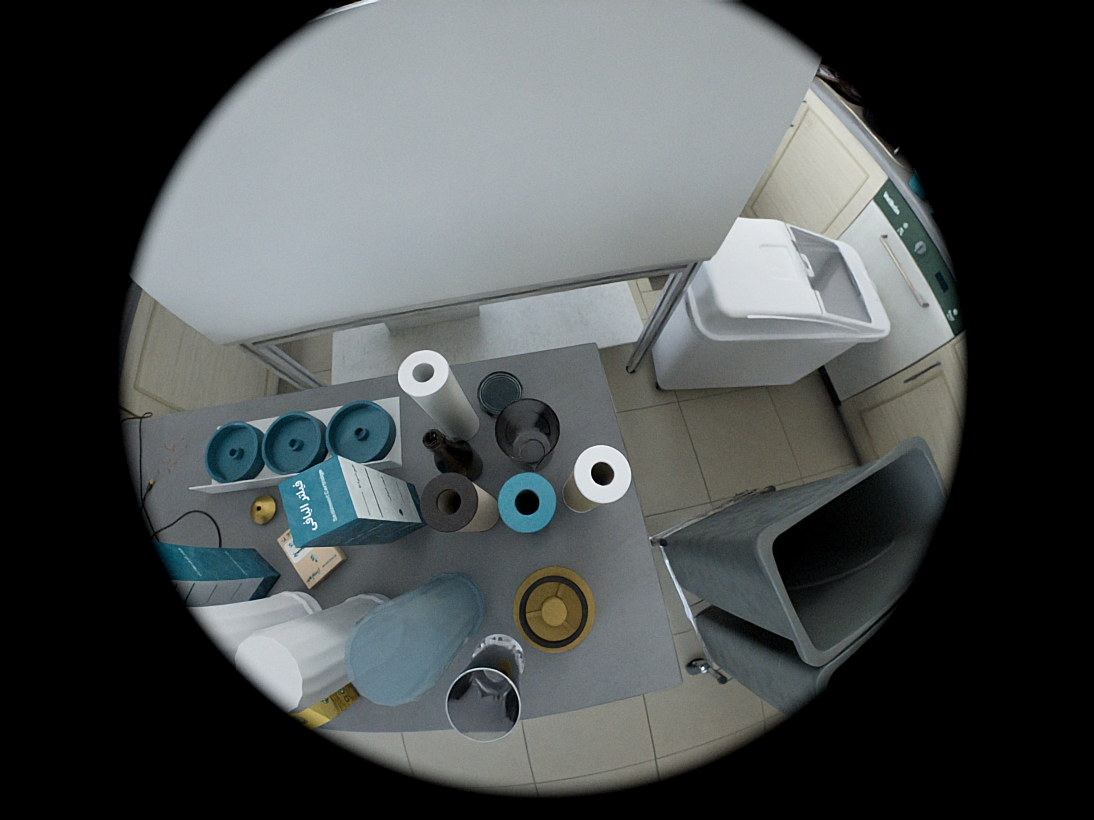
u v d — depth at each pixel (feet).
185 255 1.918
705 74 1.649
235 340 2.785
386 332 4.984
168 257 1.878
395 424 2.229
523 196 2.185
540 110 1.711
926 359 3.565
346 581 1.883
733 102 1.812
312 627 1.195
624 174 2.172
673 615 4.304
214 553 1.580
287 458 2.107
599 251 2.792
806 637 1.816
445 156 1.837
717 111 1.856
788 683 2.134
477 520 1.411
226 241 1.937
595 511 2.044
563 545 1.974
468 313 4.988
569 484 1.620
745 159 2.199
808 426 5.260
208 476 2.086
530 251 2.640
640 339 4.792
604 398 2.309
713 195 2.458
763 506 3.086
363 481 1.401
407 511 1.744
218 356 3.979
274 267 2.225
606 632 1.801
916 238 3.390
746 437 5.202
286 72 1.258
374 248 2.301
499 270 2.759
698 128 1.945
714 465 5.046
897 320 3.898
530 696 1.678
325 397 2.306
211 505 2.016
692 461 5.070
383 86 1.447
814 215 4.874
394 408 2.269
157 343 3.066
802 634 1.824
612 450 1.367
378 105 1.518
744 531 2.571
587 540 1.984
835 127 4.076
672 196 2.407
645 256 2.959
